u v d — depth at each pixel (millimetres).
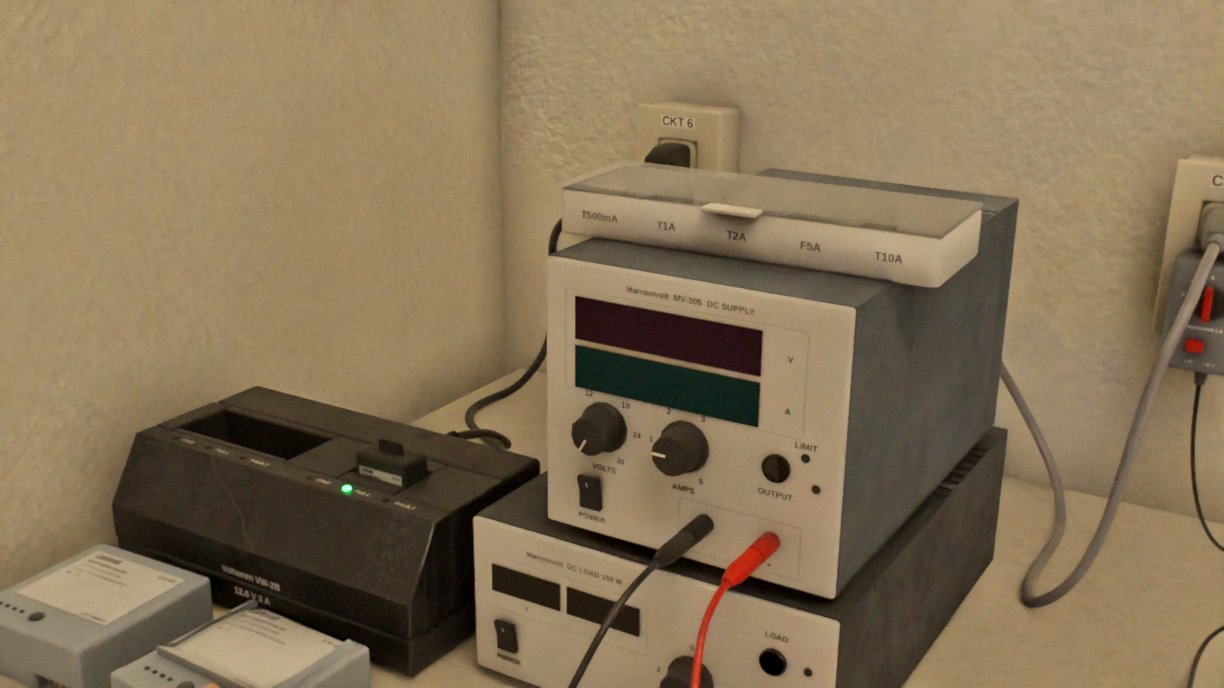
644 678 693
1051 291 974
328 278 1028
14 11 763
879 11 982
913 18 970
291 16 947
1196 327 853
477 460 820
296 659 702
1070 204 950
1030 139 951
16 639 735
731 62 1053
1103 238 944
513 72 1161
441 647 767
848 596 648
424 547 738
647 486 664
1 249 783
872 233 617
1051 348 985
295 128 970
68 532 861
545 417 1127
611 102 1119
